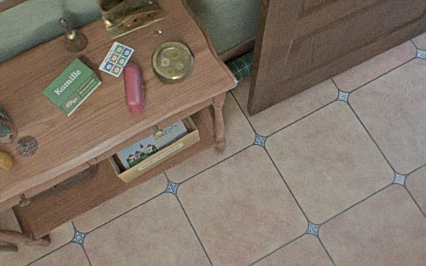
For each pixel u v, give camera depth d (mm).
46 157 1180
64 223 1750
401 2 1642
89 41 1284
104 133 1198
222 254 1866
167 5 1316
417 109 2046
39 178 1172
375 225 1890
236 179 1962
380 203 1918
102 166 1817
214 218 1912
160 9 1258
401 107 2050
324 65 1878
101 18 1322
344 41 1732
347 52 1887
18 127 1208
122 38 1285
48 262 1869
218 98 1347
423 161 1971
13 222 1923
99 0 1218
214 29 1801
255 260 1856
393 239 1871
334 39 1659
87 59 1266
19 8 1170
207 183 1959
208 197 1940
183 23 1296
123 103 1223
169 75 1208
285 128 2030
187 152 1828
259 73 1597
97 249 1882
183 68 1241
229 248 1873
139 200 1942
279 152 1996
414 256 1849
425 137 2004
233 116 2052
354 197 1928
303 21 1374
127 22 1246
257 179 1960
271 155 1992
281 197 1934
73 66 1177
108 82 1243
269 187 1948
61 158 1179
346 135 2014
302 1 1252
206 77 1242
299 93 2081
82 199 1777
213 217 1913
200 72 1247
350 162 1976
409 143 1997
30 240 1702
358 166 1970
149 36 1285
